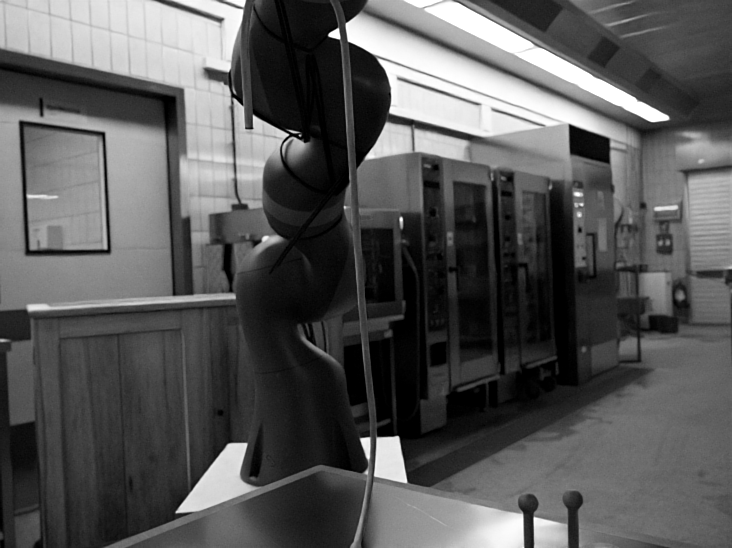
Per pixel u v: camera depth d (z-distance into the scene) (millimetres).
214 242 3804
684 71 8073
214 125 3943
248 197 4137
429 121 5674
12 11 3054
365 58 900
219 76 3981
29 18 3113
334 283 1174
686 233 9965
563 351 5726
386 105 925
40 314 2326
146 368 2511
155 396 2526
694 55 7424
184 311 2571
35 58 3125
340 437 1197
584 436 4094
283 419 1170
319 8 758
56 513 2356
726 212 9641
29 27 3112
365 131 930
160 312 2528
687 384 5564
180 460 2569
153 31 3633
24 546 2762
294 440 1159
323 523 657
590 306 5905
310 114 891
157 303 2511
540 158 5791
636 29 6479
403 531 630
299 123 916
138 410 2496
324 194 1009
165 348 2544
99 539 2430
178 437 2566
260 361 1191
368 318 3757
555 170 5710
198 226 3838
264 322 1175
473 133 6259
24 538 2847
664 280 9668
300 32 797
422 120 5591
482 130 6398
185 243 3758
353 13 791
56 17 3214
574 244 5647
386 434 4335
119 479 2463
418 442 4111
